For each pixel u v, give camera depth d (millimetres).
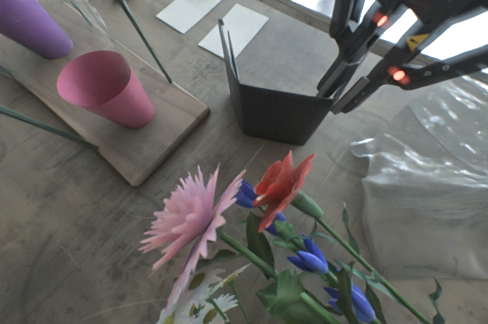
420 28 113
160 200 239
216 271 132
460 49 442
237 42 325
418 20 112
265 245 138
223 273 208
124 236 227
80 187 251
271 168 134
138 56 312
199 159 256
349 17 141
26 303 212
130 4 373
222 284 184
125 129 262
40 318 206
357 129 258
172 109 270
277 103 176
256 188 136
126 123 240
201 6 360
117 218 234
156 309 201
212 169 250
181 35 340
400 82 129
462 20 109
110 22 359
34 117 293
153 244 111
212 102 287
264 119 210
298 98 162
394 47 126
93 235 229
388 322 189
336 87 175
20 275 221
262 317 193
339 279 135
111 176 254
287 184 134
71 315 205
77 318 203
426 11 110
